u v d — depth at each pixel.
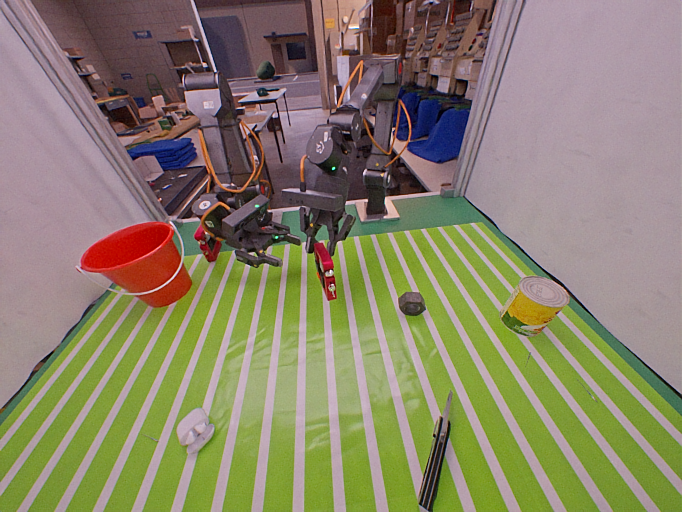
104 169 0.697
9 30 0.511
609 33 0.419
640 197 0.410
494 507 0.304
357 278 0.625
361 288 0.598
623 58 0.407
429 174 1.480
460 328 0.497
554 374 0.418
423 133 2.025
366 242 0.740
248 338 0.511
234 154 0.678
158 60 6.423
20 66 0.529
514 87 0.634
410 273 0.626
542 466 0.330
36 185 0.531
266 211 0.821
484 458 0.340
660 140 0.375
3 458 0.377
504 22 0.595
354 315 0.538
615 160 0.433
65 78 0.579
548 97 0.550
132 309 0.595
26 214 0.503
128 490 0.339
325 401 0.409
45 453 0.379
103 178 0.696
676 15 0.344
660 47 0.363
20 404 0.438
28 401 0.442
